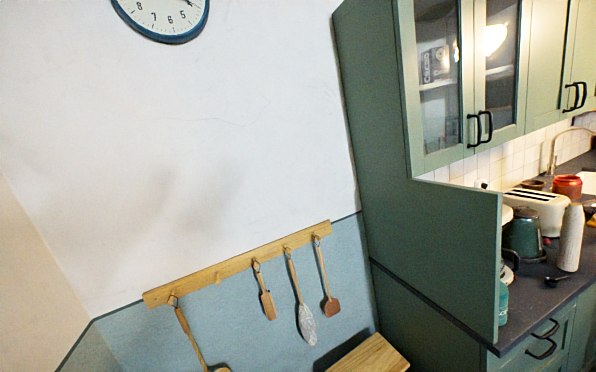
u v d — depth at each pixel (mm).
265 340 1107
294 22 878
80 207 747
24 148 673
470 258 671
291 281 1096
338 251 1164
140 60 731
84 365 728
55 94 675
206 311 971
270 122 917
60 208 729
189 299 935
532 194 1142
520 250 953
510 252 835
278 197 990
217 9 780
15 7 614
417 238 852
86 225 762
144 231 828
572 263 843
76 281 782
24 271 636
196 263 917
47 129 683
